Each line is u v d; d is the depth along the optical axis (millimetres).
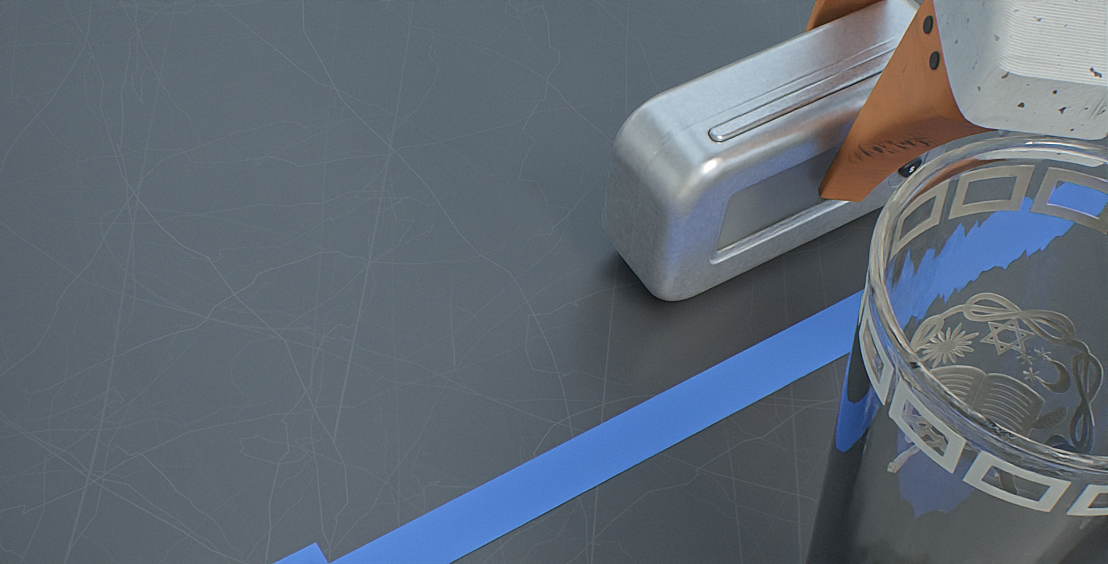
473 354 481
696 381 481
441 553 442
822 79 469
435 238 506
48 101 527
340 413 466
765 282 505
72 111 525
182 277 490
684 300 499
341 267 496
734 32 568
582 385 478
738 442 470
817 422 476
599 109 542
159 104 529
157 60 541
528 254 505
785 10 576
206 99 532
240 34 550
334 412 466
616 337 489
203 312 483
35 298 482
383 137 528
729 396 479
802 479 465
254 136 524
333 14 559
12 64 535
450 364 479
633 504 456
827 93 465
